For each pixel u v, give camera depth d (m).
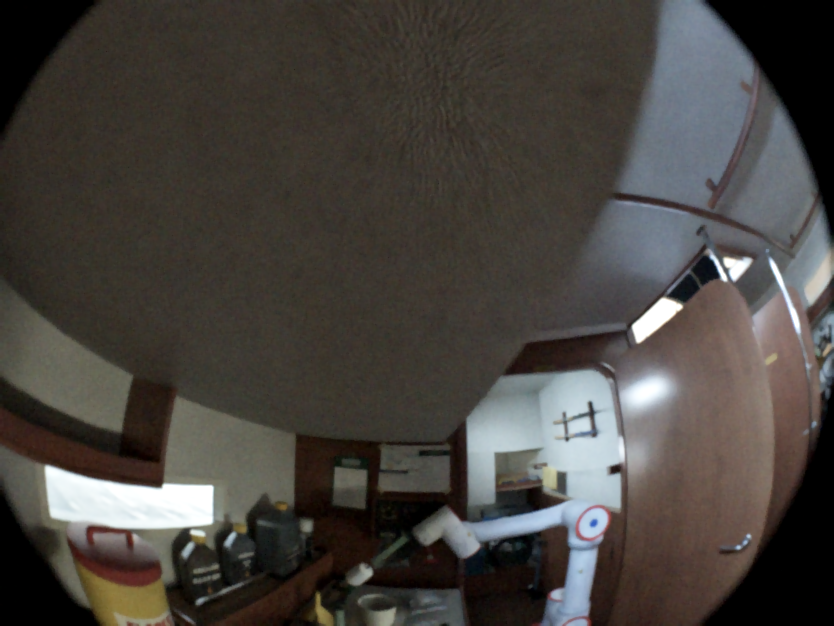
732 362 0.347
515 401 2.303
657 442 0.653
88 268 0.086
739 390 0.299
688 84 0.177
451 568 0.780
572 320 1.137
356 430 0.655
